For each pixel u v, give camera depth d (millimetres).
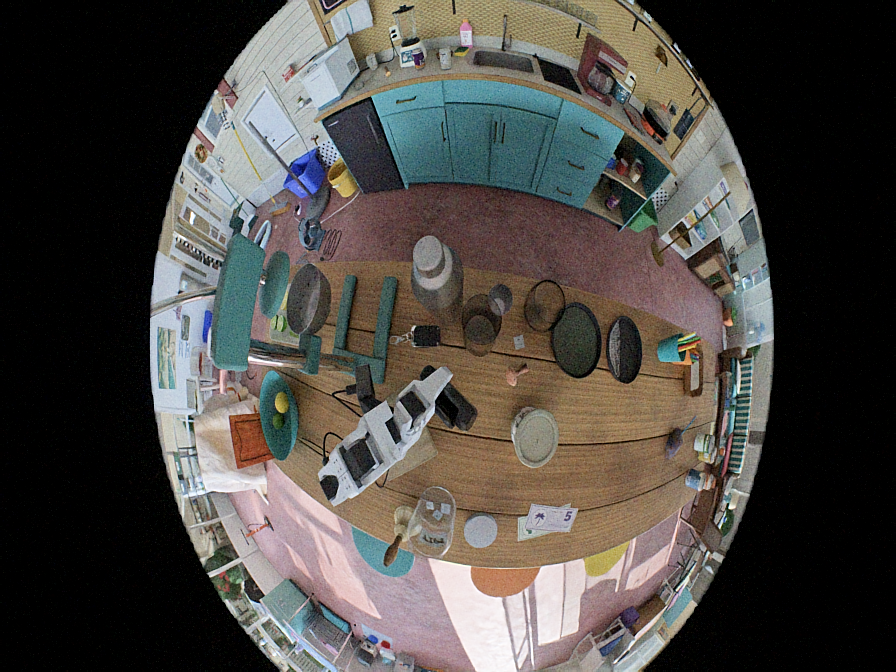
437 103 830
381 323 461
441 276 261
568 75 610
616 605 865
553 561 377
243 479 929
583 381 433
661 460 372
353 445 182
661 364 411
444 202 1532
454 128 993
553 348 435
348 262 514
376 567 634
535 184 1299
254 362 160
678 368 399
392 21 468
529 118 828
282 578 1145
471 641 1028
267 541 1252
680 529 849
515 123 892
